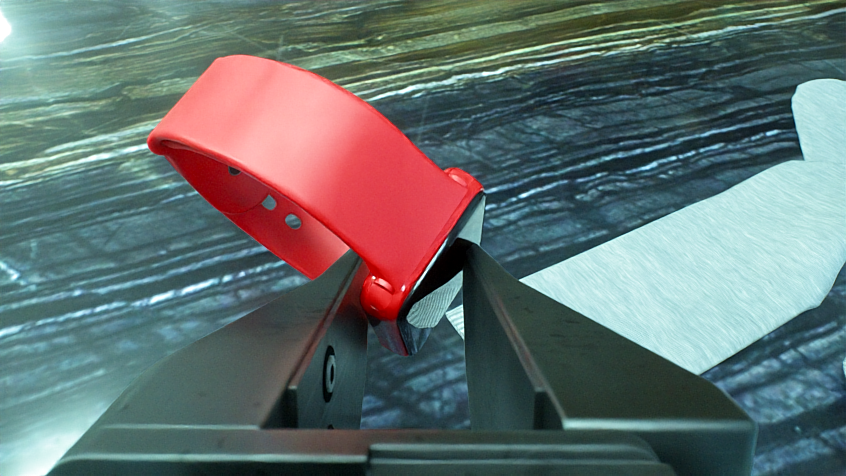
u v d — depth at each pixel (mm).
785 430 194
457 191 116
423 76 335
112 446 60
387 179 109
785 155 299
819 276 234
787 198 266
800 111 324
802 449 190
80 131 286
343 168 105
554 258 243
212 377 74
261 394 70
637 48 369
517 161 286
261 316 94
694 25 395
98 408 189
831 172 277
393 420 191
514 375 84
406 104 315
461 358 208
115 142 282
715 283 234
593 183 277
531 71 344
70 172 266
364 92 321
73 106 300
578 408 67
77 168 268
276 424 68
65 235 239
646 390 71
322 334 88
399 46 357
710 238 252
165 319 213
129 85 315
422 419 191
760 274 237
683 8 412
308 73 111
